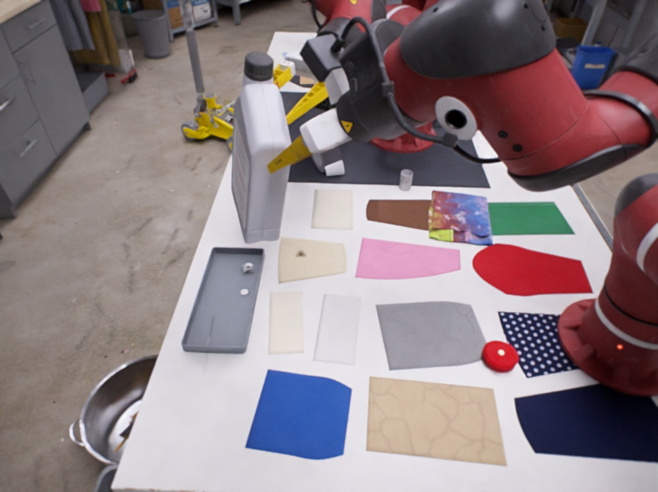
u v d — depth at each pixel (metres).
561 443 0.715
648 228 0.577
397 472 0.681
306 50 0.503
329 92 0.518
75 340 1.932
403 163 1.302
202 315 0.889
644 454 0.704
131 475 0.673
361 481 0.671
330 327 0.875
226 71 4.042
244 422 0.735
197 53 2.866
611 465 0.692
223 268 0.984
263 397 0.766
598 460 0.697
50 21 2.729
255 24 4.997
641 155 3.084
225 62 4.194
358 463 0.690
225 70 4.058
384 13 0.896
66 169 2.877
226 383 0.785
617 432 0.730
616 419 0.746
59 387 1.771
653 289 0.694
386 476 0.676
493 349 0.816
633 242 0.603
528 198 1.188
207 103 3.045
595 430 0.732
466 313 0.903
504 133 0.398
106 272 2.225
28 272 2.219
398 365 0.815
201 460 0.690
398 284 0.960
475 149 1.362
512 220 1.120
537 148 0.395
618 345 0.773
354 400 0.765
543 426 0.735
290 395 0.769
